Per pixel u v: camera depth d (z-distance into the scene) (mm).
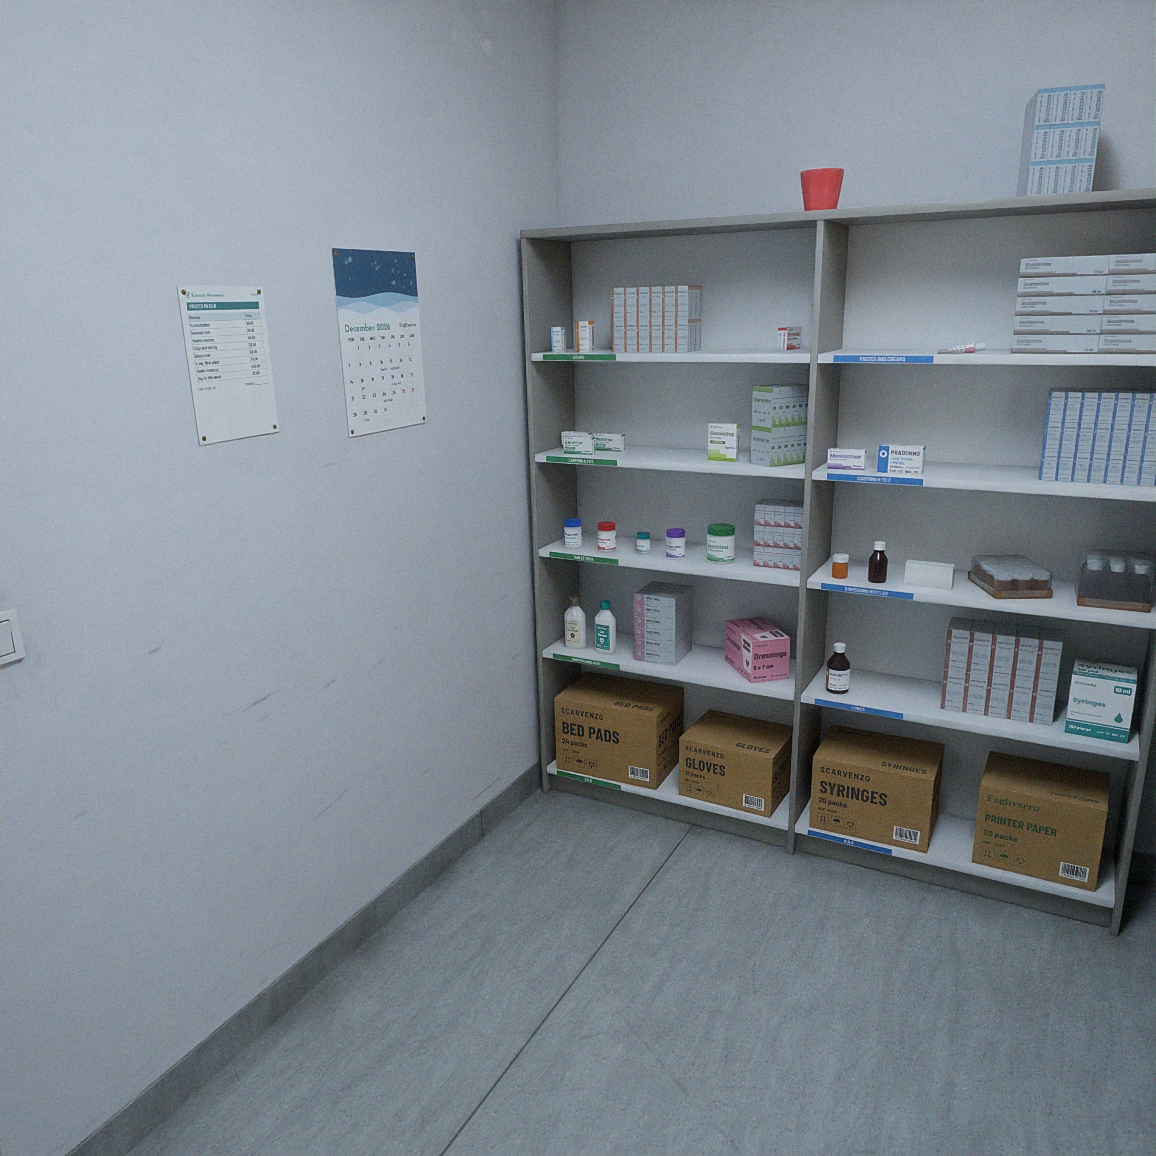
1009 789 2475
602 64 2726
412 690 2529
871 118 2434
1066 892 2447
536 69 2705
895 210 2200
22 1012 1637
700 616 3033
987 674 2461
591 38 2721
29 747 1591
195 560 1849
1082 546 2450
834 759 2680
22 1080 1652
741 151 2608
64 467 1587
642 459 2713
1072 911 2480
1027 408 2424
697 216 2714
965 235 2385
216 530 1886
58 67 1500
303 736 2177
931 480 2331
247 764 2034
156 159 1671
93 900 1736
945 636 2679
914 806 2598
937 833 2716
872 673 2791
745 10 2507
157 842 1848
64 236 1541
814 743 2887
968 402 2486
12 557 1527
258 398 1937
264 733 2067
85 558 1641
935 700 2595
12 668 1549
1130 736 2359
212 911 1995
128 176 1628
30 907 1627
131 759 1772
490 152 2555
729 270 2690
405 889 2599
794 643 2904
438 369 2465
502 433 2773
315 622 2168
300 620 2124
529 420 2828
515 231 2708
